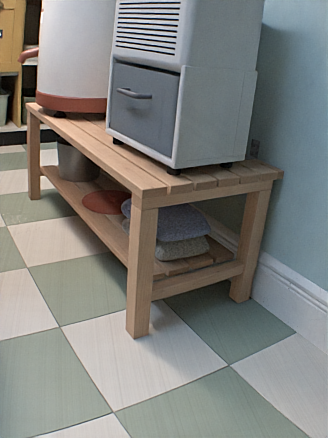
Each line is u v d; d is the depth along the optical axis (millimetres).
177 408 785
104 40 1252
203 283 1056
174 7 808
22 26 2048
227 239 1277
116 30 999
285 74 1025
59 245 1347
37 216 1522
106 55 1274
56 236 1401
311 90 966
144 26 900
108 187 1491
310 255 1029
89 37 1228
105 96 1326
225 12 826
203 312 1112
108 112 1091
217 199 1313
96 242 1402
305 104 987
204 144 920
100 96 1315
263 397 837
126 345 949
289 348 1001
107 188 1481
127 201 1149
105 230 1177
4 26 1994
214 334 1030
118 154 1025
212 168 1007
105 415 742
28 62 2173
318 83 946
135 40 936
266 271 1150
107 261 1297
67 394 774
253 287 1193
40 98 1332
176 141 871
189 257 1094
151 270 924
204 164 941
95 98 1308
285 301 1093
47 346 899
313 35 935
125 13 956
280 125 1062
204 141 916
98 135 1178
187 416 767
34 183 1630
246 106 961
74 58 1244
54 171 1579
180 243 1085
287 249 1093
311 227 1018
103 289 1152
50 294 1090
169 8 820
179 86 838
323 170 968
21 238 1350
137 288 918
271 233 1135
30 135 1550
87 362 874
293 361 955
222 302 1167
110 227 1199
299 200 1041
